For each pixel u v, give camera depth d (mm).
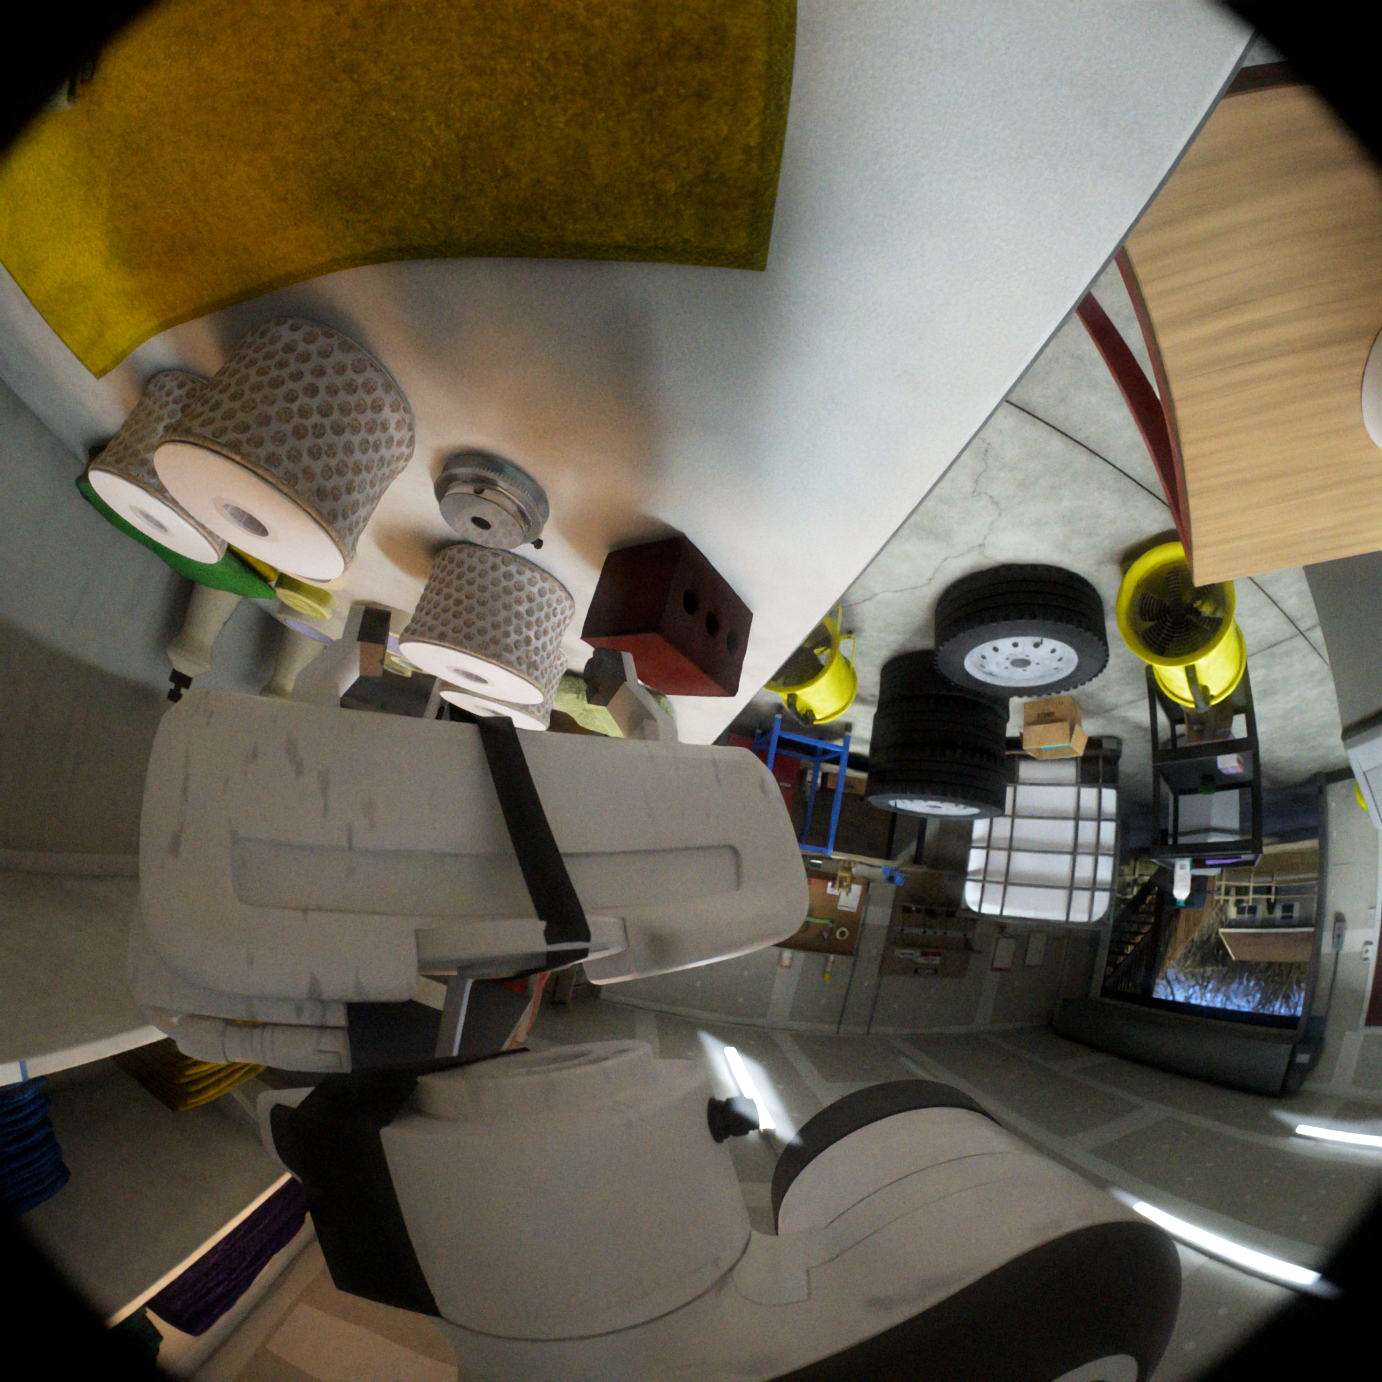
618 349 129
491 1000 1202
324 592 408
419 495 226
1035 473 988
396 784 106
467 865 107
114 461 110
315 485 129
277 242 78
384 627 139
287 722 97
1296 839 3663
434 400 159
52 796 222
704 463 172
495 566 263
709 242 87
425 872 100
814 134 58
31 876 171
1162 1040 2193
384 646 136
